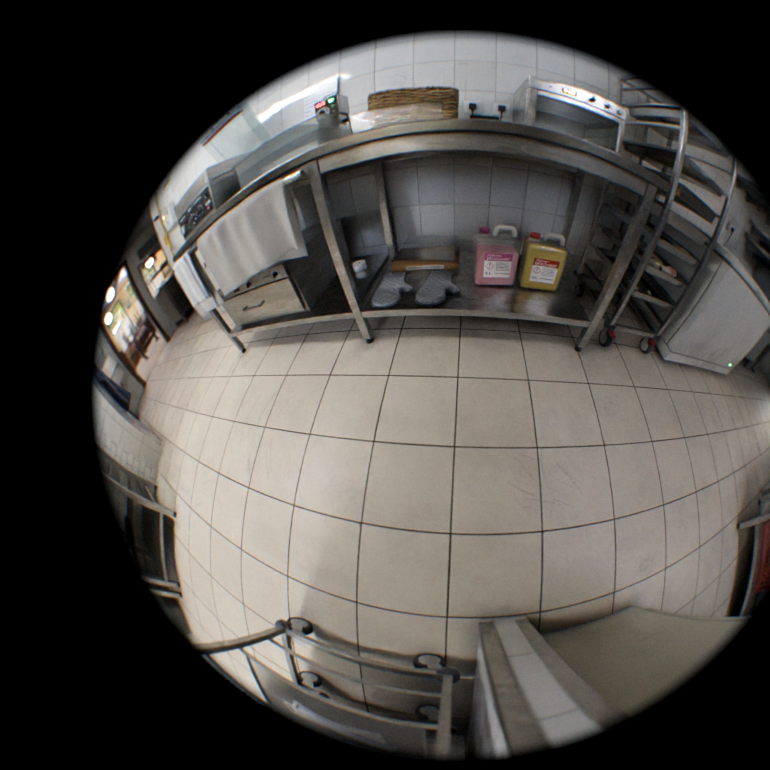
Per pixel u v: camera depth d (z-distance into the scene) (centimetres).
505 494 68.6
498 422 82.3
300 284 77.5
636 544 54.5
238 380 92.7
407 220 104.7
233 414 80.9
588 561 54.2
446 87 22.7
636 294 75.6
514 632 36.2
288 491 65.1
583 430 80.2
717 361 88.0
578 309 89.3
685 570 41.3
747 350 67.7
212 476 61.7
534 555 57.4
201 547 39.2
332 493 66.7
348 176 73.9
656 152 23.3
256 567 45.4
